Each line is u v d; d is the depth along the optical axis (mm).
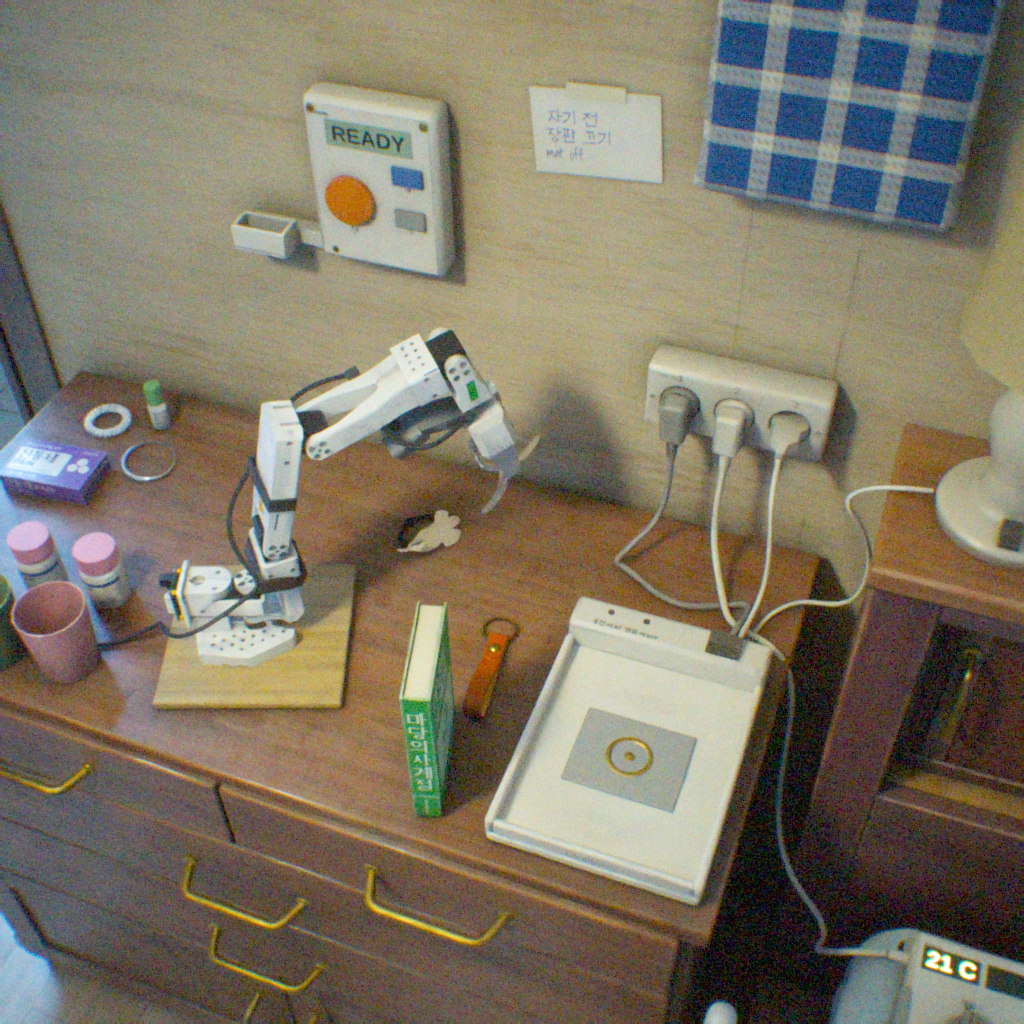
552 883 1054
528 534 1336
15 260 1461
